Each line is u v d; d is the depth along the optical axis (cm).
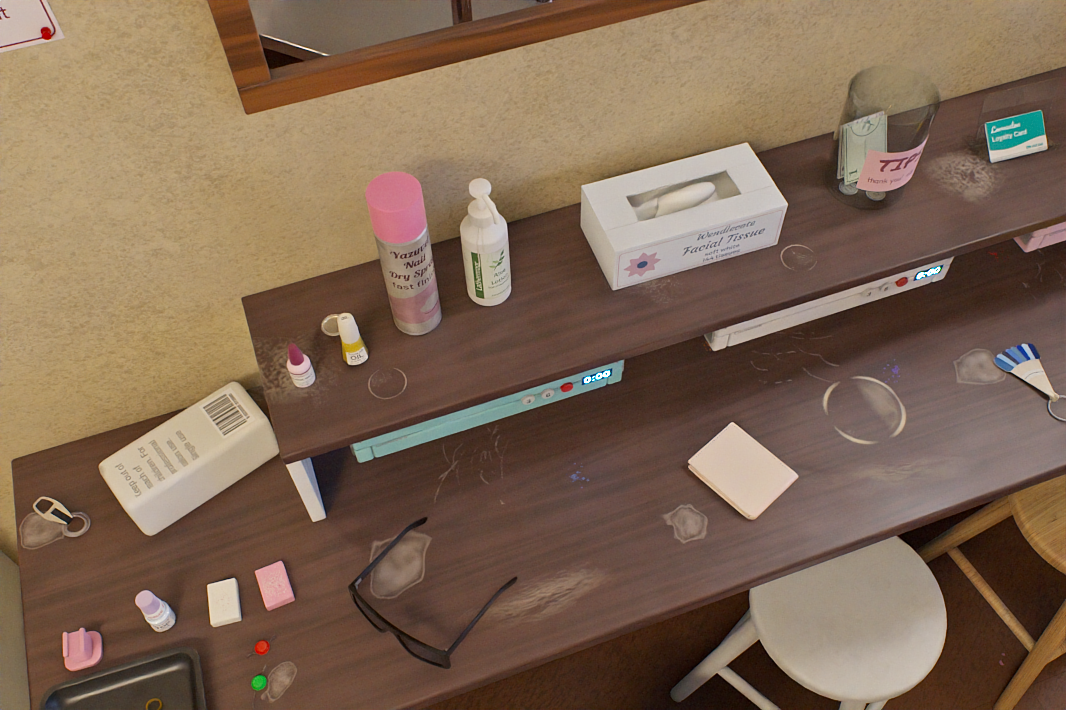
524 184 128.3
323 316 124.7
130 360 128.9
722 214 122.9
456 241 131.1
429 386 118.6
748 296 125.2
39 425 132.8
